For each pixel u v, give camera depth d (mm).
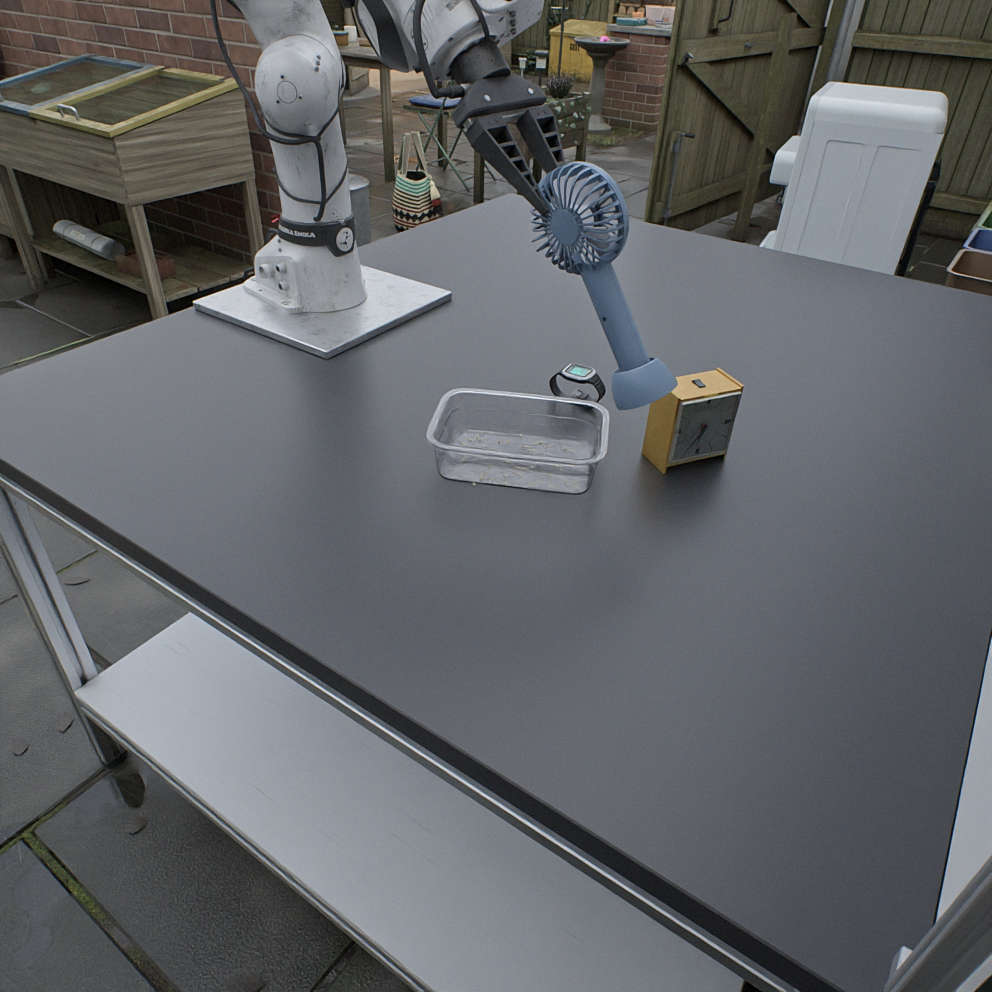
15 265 3572
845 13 3789
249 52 2787
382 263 1481
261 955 1181
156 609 1778
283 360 1125
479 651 672
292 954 1183
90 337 2974
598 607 722
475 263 1499
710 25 3456
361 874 1053
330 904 1020
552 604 723
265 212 3154
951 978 400
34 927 1203
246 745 1216
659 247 1620
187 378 1069
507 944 985
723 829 542
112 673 1325
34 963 1161
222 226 3370
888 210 1833
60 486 851
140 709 1265
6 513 1091
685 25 3316
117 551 853
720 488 891
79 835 1328
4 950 1174
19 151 2836
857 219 1873
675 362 1163
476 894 1036
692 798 561
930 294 1442
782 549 802
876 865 524
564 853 592
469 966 962
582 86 9003
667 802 558
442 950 977
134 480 865
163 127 2557
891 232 1854
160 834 1334
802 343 1237
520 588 740
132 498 837
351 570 753
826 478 915
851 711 631
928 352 1225
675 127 3601
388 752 1214
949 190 4338
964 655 687
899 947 481
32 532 1124
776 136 4515
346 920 1015
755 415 1036
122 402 1008
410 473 895
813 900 503
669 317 1308
